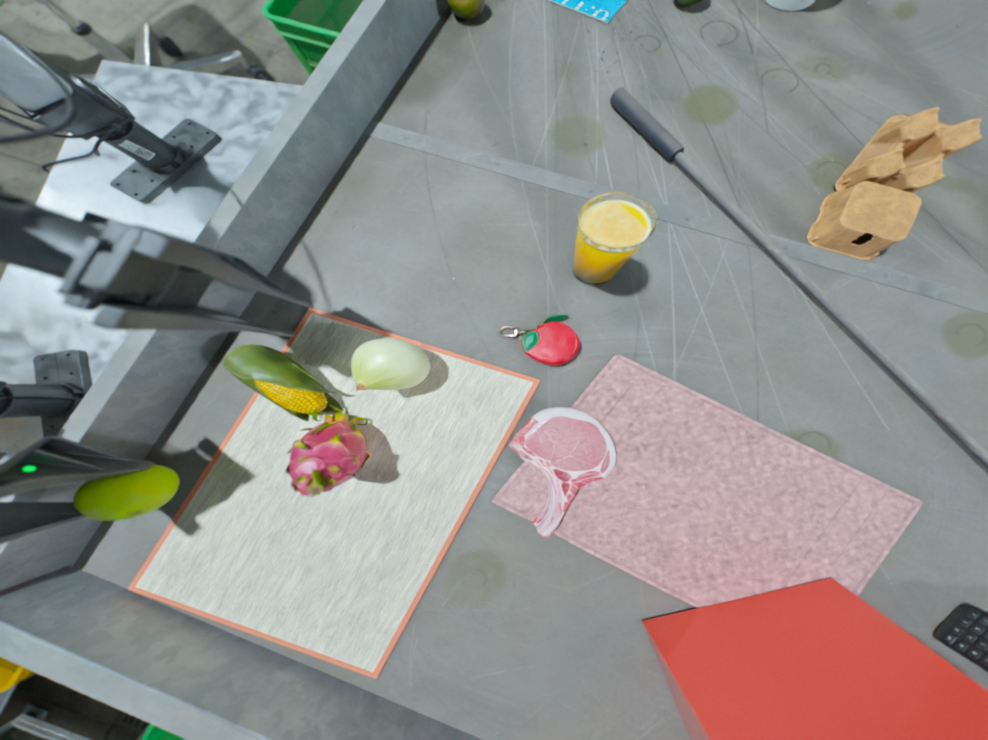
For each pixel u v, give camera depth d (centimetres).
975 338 38.3
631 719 33.9
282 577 35.4
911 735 20.6
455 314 39.0
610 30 43.4
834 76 42.4
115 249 17.9
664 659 29.6
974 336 38.3
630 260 39.7
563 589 35.4
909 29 43.1
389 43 39.0
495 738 33.8
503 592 35.4
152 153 44.5
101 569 35.9
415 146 41.5
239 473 36.7
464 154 41.4
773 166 41.0
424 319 39.0
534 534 36.1
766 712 23.6
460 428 37.1
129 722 98.4
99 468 27.4
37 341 45.5
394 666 34.6
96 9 127.0
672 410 37.1
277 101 49.6
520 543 36.0
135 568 35.9
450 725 33.9
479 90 42.5
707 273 39.4
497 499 36.1
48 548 32.9
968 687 22.3
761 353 38.3
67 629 30.2
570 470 33.9
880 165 36.2
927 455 36.8
